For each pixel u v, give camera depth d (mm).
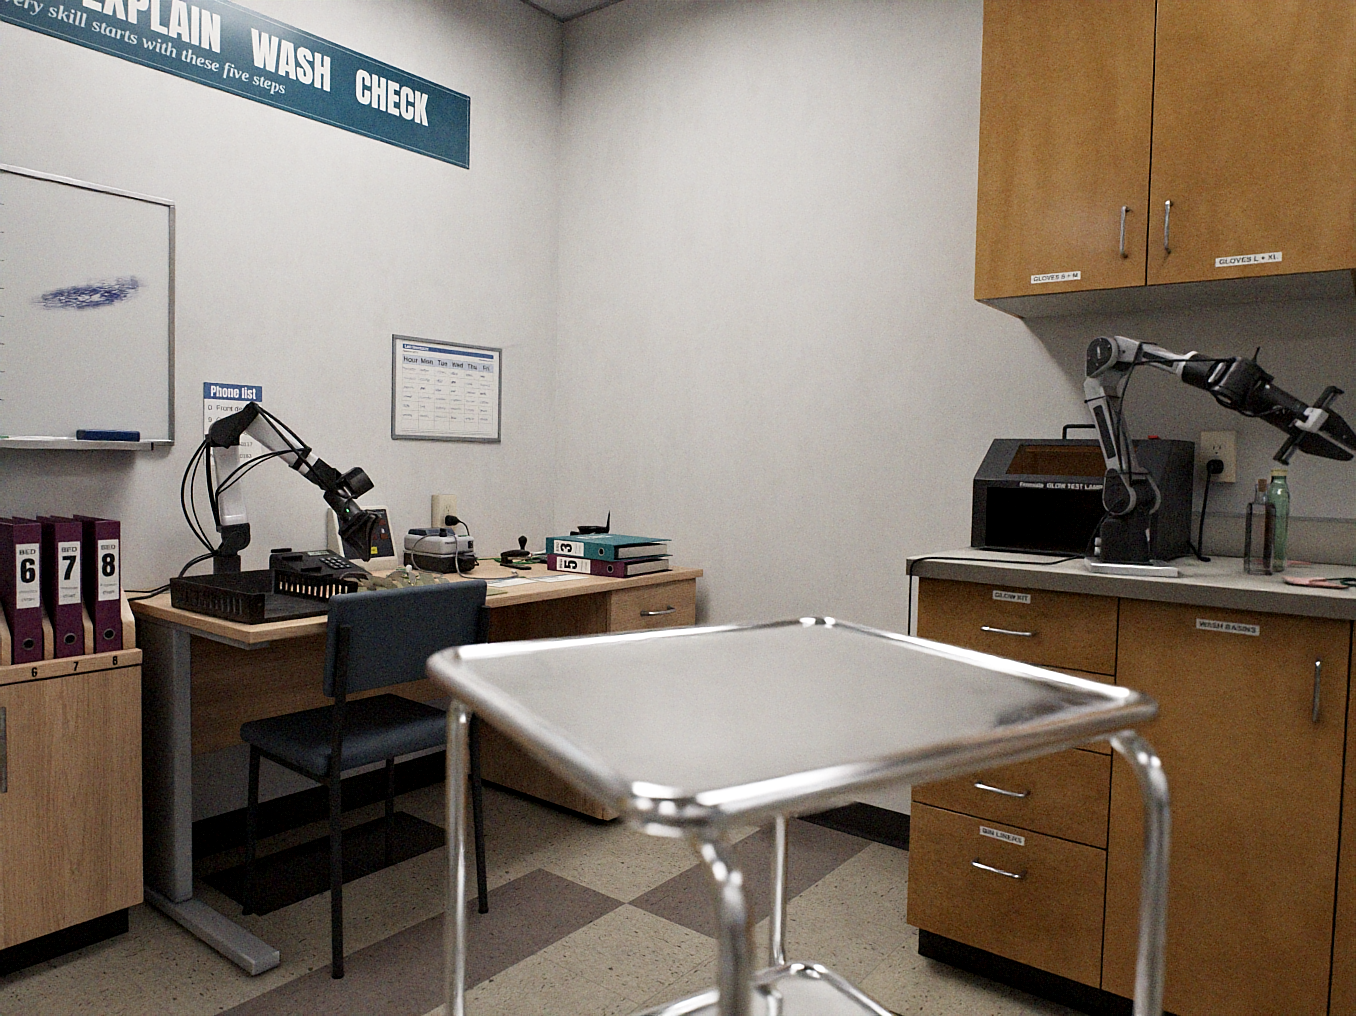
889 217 2642
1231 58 1836
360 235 2792
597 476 3346
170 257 2346
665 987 1929
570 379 3418
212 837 2509
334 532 2714
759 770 611
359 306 2800
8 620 1887
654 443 3182
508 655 940
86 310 2205
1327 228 1747
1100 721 735
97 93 2213
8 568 1880
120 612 2025
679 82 3086
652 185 3165
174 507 2399
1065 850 1806
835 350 2755
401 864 2475
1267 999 1602
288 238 2612
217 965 1966
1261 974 1607
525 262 3318
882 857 2588
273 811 2646
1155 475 1931
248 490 2553
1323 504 2032
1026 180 2085
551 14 3341
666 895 2336
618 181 3257
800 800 571
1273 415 1581
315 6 2643
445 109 3012
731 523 2995
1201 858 1662
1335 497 2019
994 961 1972
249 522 2560
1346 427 1564
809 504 2819
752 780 570
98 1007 1804
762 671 895
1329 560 2012
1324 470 2030
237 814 2562
